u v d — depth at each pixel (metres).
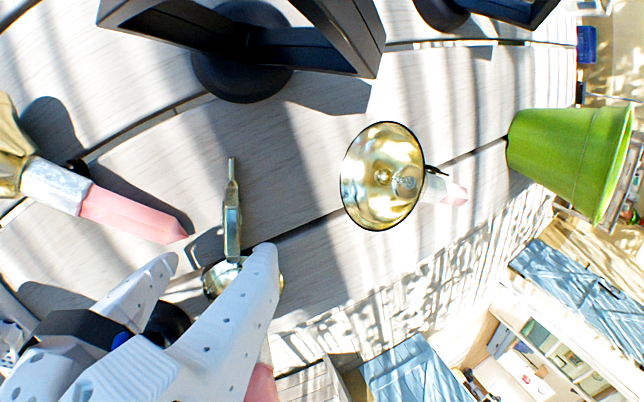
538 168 0.164
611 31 0.958
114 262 0.113
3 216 0.074
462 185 0.193
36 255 0.088
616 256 1.569
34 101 0.062
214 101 0.103
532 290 1.913
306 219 0.150
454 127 0.162
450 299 1.937
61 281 0.101
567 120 0.129
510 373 4.408
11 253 0.078
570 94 0.223
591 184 0.111
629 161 1.133
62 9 0.050
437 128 0.157
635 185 1.174
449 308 2.029
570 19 0.165
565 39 0.175
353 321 1.481
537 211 2.057
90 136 0.084
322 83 0.118
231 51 0.084
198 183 0.117
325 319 1.365
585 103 1.616
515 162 0.192
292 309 0.181
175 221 0.110
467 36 0.133
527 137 0.167
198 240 0.129
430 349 1.768
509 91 0.170
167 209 0.115
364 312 1.477
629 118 0.097
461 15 0.108
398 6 0.109
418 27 0.119
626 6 0.677
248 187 0.128
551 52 0.173
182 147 0.106
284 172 0.132
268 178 0.130
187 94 0.097
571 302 1.489
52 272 0.096
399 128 0.109
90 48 0.067
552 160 0.145
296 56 0.081
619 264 1.479
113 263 0.113
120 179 0.099
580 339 1.306
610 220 1.469
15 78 0.051
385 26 0.113
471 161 0.185
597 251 1.771
